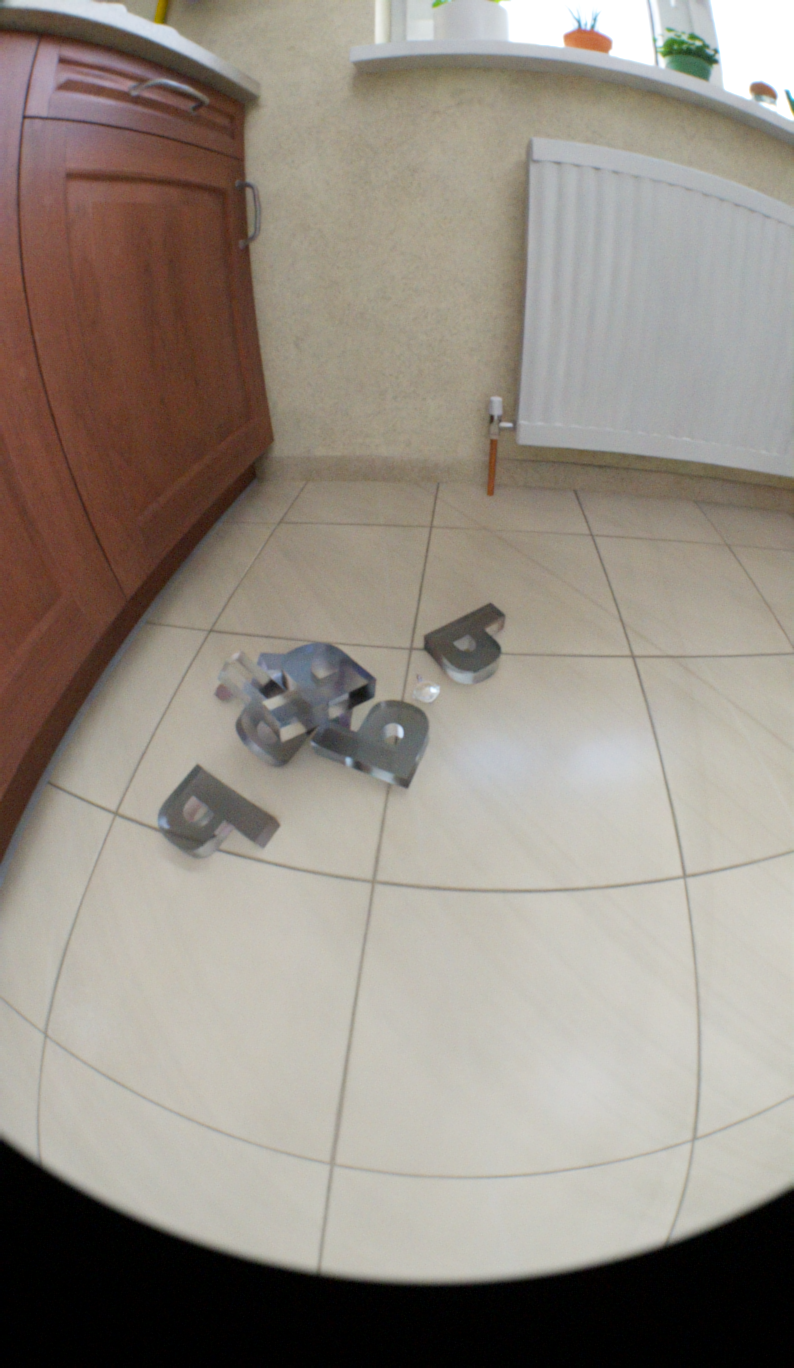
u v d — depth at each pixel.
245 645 0.578
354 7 0.325
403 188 0.604
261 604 0.647
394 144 0.547
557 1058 0.195
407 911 0.317
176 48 0.213
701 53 0.299
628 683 0.521
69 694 0.436
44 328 0.291
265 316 0.768
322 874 0.344
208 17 0.284
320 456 0.955
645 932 0.281
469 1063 0.199
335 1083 0.177
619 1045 0.195
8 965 0.167
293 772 0.430
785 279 0.521
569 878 0.336
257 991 0.242
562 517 0.846
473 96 0.473
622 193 0.500
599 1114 0.138
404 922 0.309
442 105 0.490
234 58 0.386
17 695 0.302
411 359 0.814
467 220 0.637
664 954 0.259
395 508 0.874
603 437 0.776
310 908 0.314
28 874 0.268
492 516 0.847
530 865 0.350
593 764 0.434
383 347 0.802
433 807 0.403
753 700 0.480
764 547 0.770
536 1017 0.230
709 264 0.545
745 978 0.215
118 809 0.367
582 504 0.890
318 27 0.356
